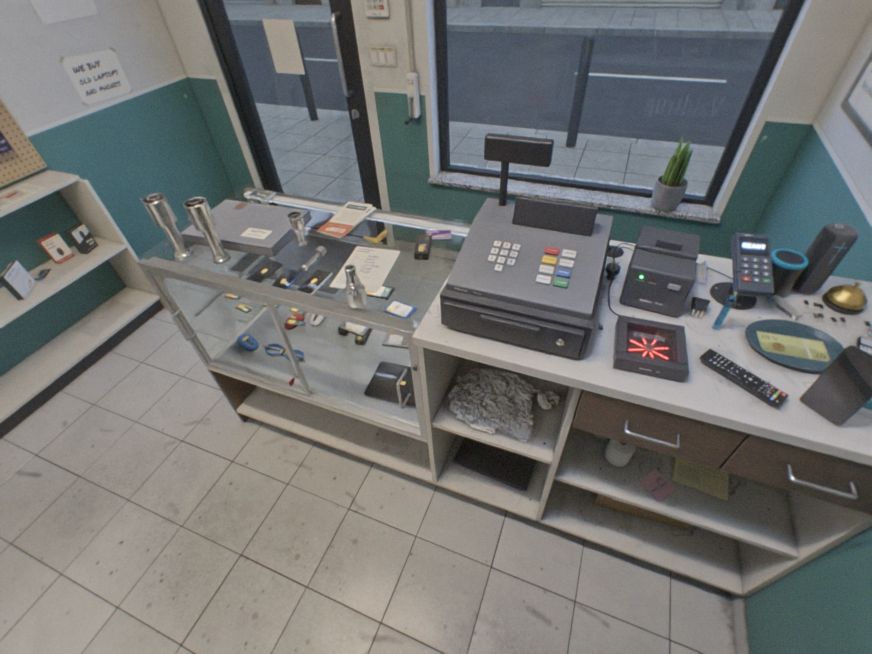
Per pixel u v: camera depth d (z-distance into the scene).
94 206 2.211
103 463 1.928
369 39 2.176
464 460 1.719
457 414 1.389
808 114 1.735
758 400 0.900
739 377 0.922
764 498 1.257
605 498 1.537
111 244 2.355
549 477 1.331
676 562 1.442
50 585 1.579
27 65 2.012
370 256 1.340
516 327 0.975
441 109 2.373
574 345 0.962
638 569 1.528
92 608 1.518
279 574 1.571
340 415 1.926
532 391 1.459
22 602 1.541
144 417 2.099
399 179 2.667
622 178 3.661
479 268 1.039
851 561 0.988
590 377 0.963
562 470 1.346
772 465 0.920
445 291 1.039
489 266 1.038
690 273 1.010
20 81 2.003
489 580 1.524
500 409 1.403
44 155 2.150
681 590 1.476
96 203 2.185
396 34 2.113
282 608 1.491
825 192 1.514
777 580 1.243
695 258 1.049
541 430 1.361
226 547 1.646
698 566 1.430
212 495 1.797
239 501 1.773
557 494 1.625
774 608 1.225
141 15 2.416
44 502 1.809
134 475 1.879
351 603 1.493
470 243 1.086
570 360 1.002
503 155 1.070
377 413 1.524
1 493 1.847
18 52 1.973
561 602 1.467
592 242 1.033
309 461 1.889
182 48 2.620
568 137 4.122
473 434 1.362
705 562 1.438
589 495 1.617
